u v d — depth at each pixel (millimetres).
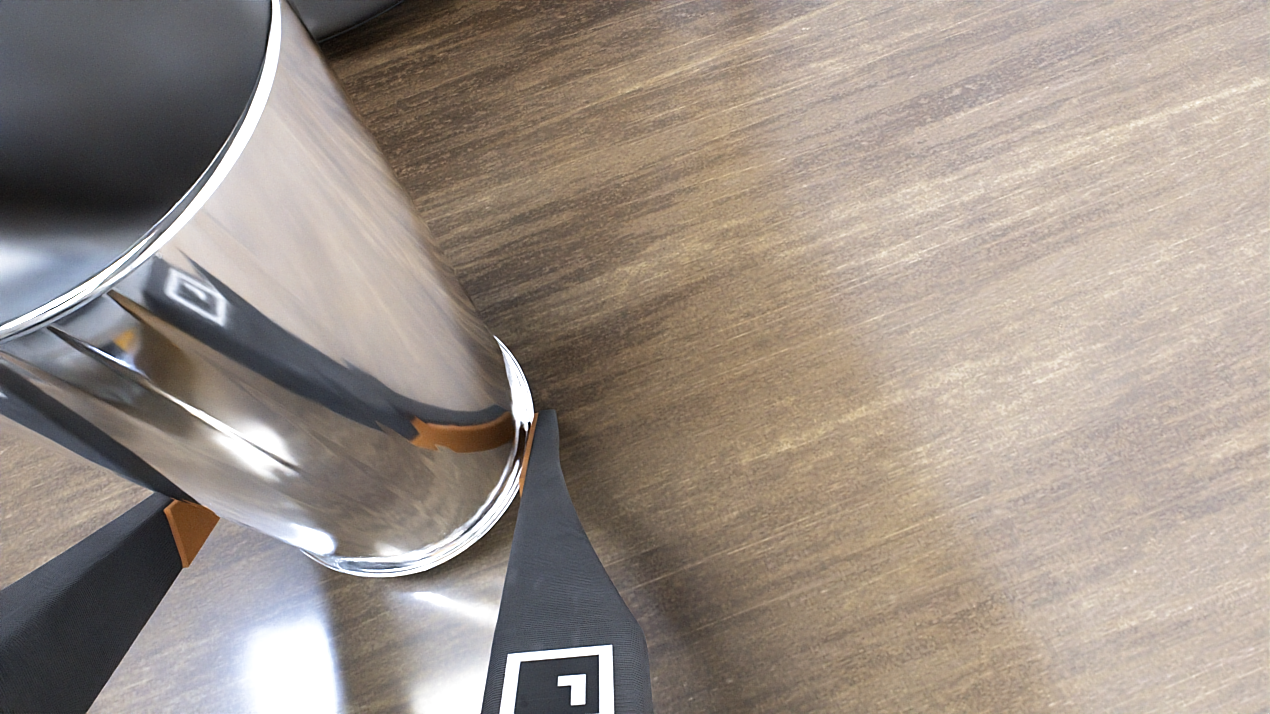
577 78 234
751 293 203
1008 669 167
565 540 124
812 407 191
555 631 102
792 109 223
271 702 178
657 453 191
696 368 198
